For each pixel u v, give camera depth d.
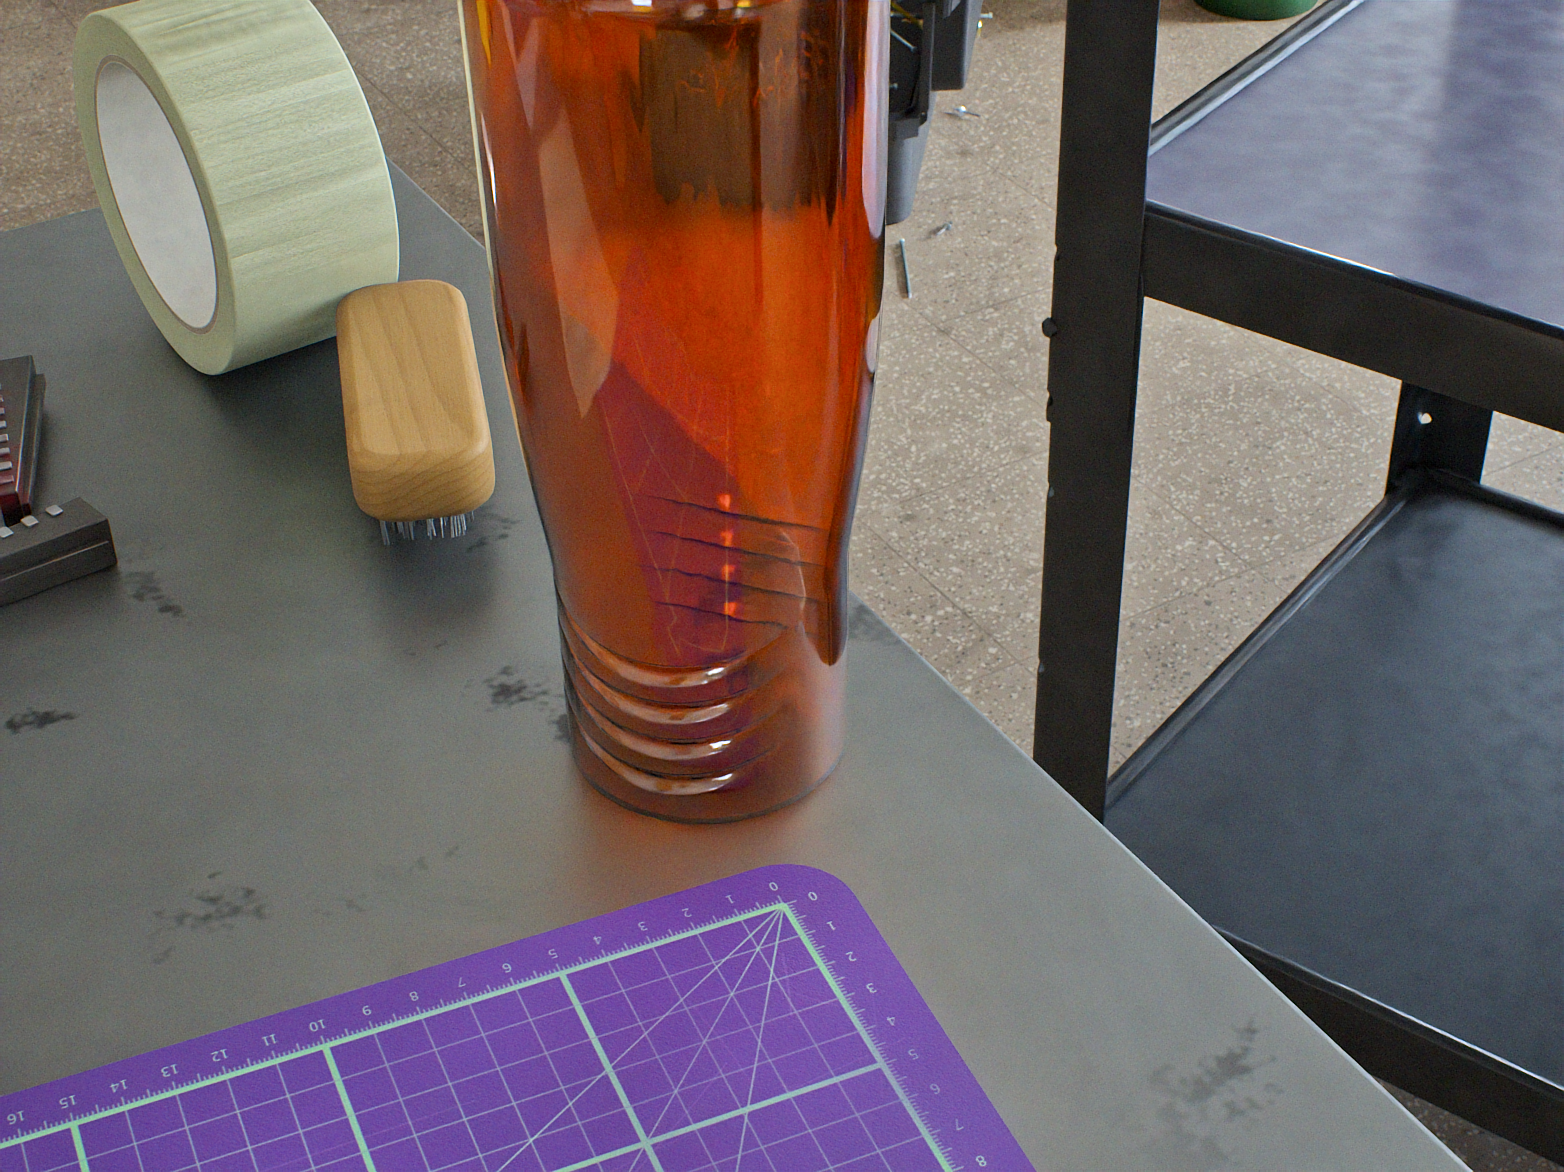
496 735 0.577
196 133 0.641
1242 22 3.095
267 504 0.656
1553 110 1.363
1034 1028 0.500
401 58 3.040
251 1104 0.483
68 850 0.547
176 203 0.728
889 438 2.329
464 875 0.539
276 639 0.608
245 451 0.678
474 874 0.539
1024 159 2.796
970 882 0.535
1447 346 1.192
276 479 0.666
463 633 0.609
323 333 0.696
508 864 0.541
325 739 0.577
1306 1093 0.485
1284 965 1.484
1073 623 1.438
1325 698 1.700
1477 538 1.851
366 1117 0.480
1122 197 1.262
